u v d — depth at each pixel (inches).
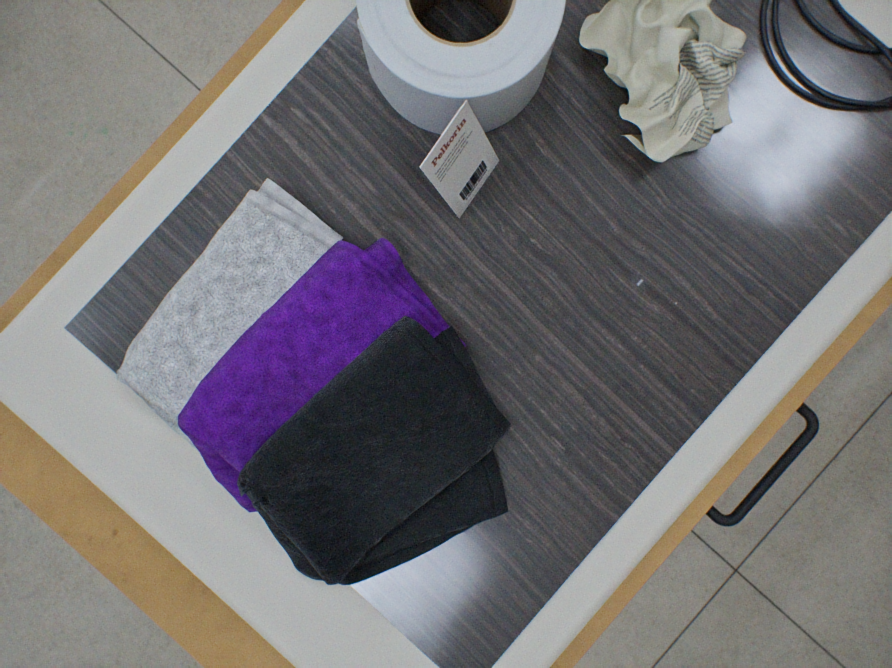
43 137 58.81
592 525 26.60
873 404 58.35
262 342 24.06
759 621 57.80
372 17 22.96
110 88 58.95
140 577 26.64
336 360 24.75
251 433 24.13
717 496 26.79
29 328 26.90
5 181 58.70
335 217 26.93
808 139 27.07
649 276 26.89
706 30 26.01
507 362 26.78
